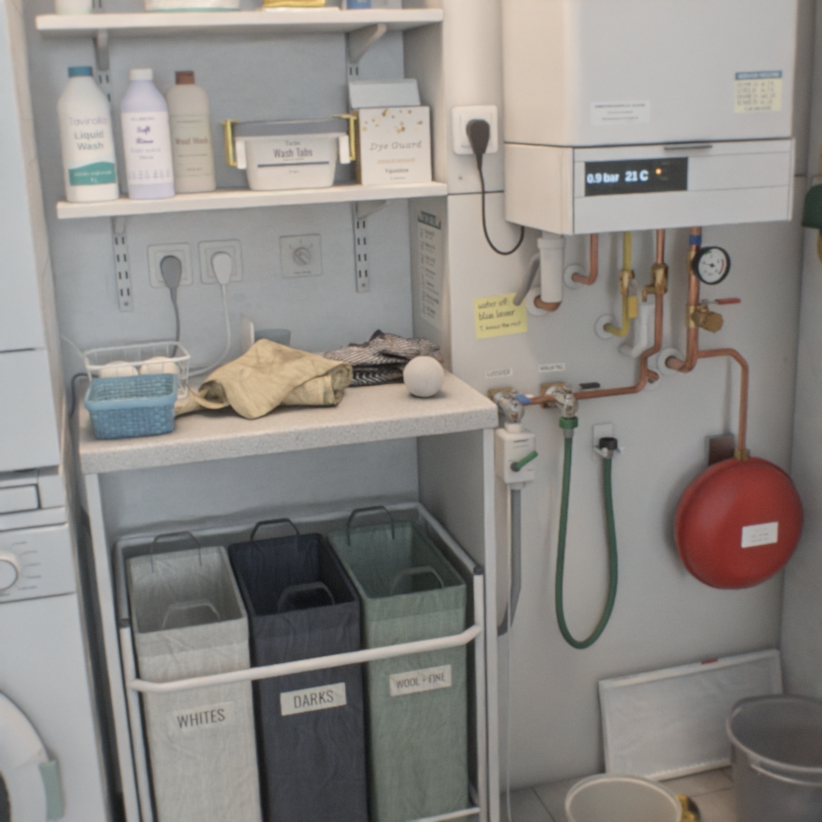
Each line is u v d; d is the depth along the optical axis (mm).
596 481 2195
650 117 1733
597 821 1975
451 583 2015
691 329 2064
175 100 1935
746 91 1767
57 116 2002
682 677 2342
